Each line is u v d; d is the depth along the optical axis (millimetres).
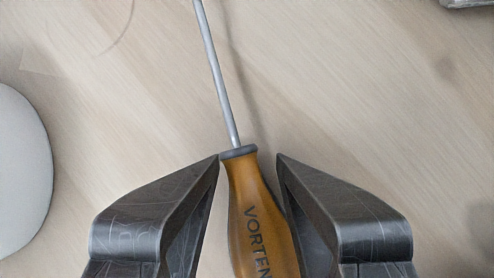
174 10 162
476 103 135
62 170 176
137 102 167
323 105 149
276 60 153
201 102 160
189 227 115
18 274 184
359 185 146
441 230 139
